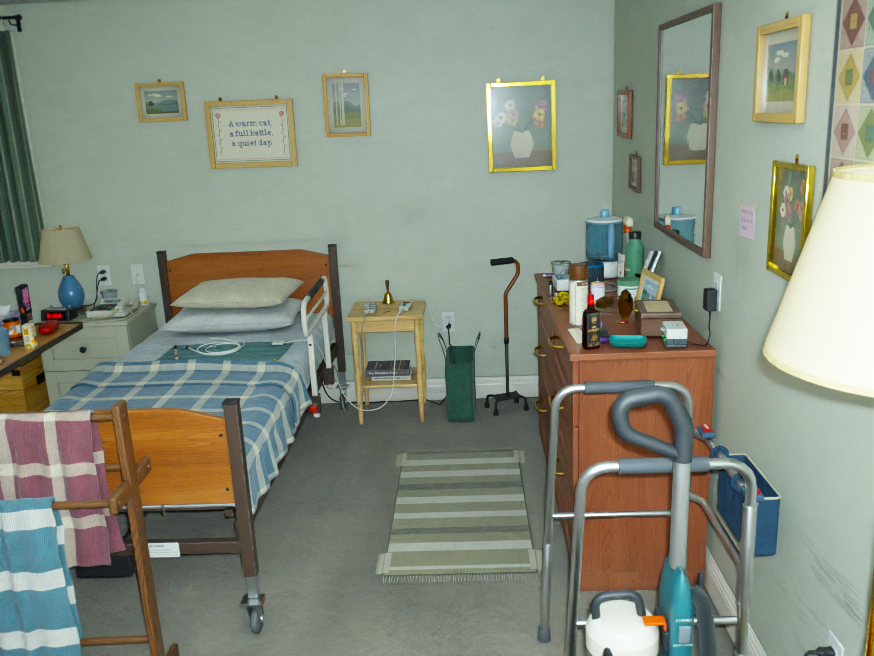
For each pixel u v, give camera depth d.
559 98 4.284
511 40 4.214
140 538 2.302
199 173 4.437
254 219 4.495
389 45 4.237
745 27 2.269
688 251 2.934
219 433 2.489
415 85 4.286
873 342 0.942
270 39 4.245
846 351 0.962
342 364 4.592
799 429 1.993
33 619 2.235
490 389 4.704
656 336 2.744
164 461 2.518
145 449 2.510
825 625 1.882
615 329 2.849
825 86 1.784
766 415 2.213
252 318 4.066
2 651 2.271
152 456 2.515
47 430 2.215
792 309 1.050
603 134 4.326
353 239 4.509
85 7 4.227
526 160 4.365
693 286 2.885
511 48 4.225
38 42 4.279
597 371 2.613
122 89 4.331
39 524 2.161
